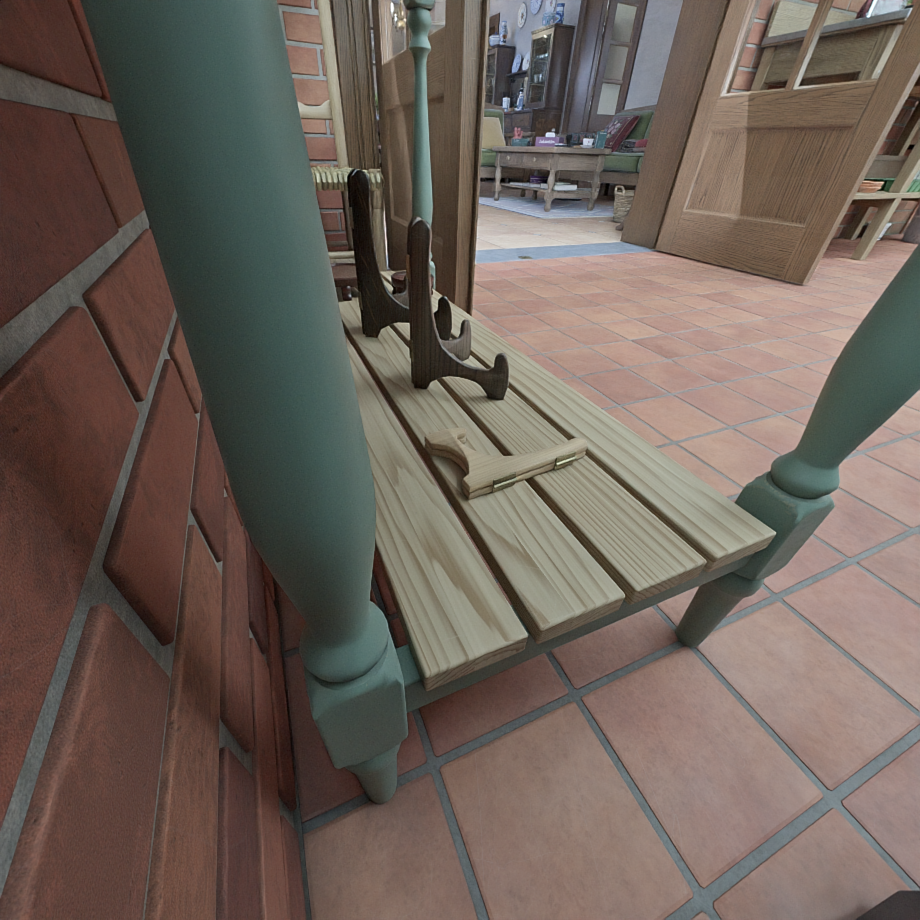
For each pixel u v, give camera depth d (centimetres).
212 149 7.2
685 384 96.0
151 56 6.5
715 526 31.0
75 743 10.0
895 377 24.2
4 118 13.7
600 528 30.5
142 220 30.4
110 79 6.9
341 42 133.5
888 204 207.7
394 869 30.2
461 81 89.0
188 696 17.3
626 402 88.4
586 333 121.9
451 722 38.0
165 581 17.6
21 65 16.1
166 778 14.4
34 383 11.8
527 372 52.0
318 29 131.0
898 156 230.7
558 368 101.5
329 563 13.5
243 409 9.9
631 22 681.3
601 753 36.4
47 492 11.2
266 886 21.2
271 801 25.8
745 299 155.5
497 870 30.3
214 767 18.3
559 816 32.9
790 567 53.5
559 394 47.4
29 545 10.1
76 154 19.3
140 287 24.2
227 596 27.3
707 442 76.6
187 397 28.9
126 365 19.3
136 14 6.2
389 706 21.2
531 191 568.1
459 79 89.7
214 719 19.6
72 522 12.0
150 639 16.0
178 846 13.7
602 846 31.5
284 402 10.0
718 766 35.8
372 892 29.3
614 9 520.3
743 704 40.1
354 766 25.1
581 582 26.6
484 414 43.4
